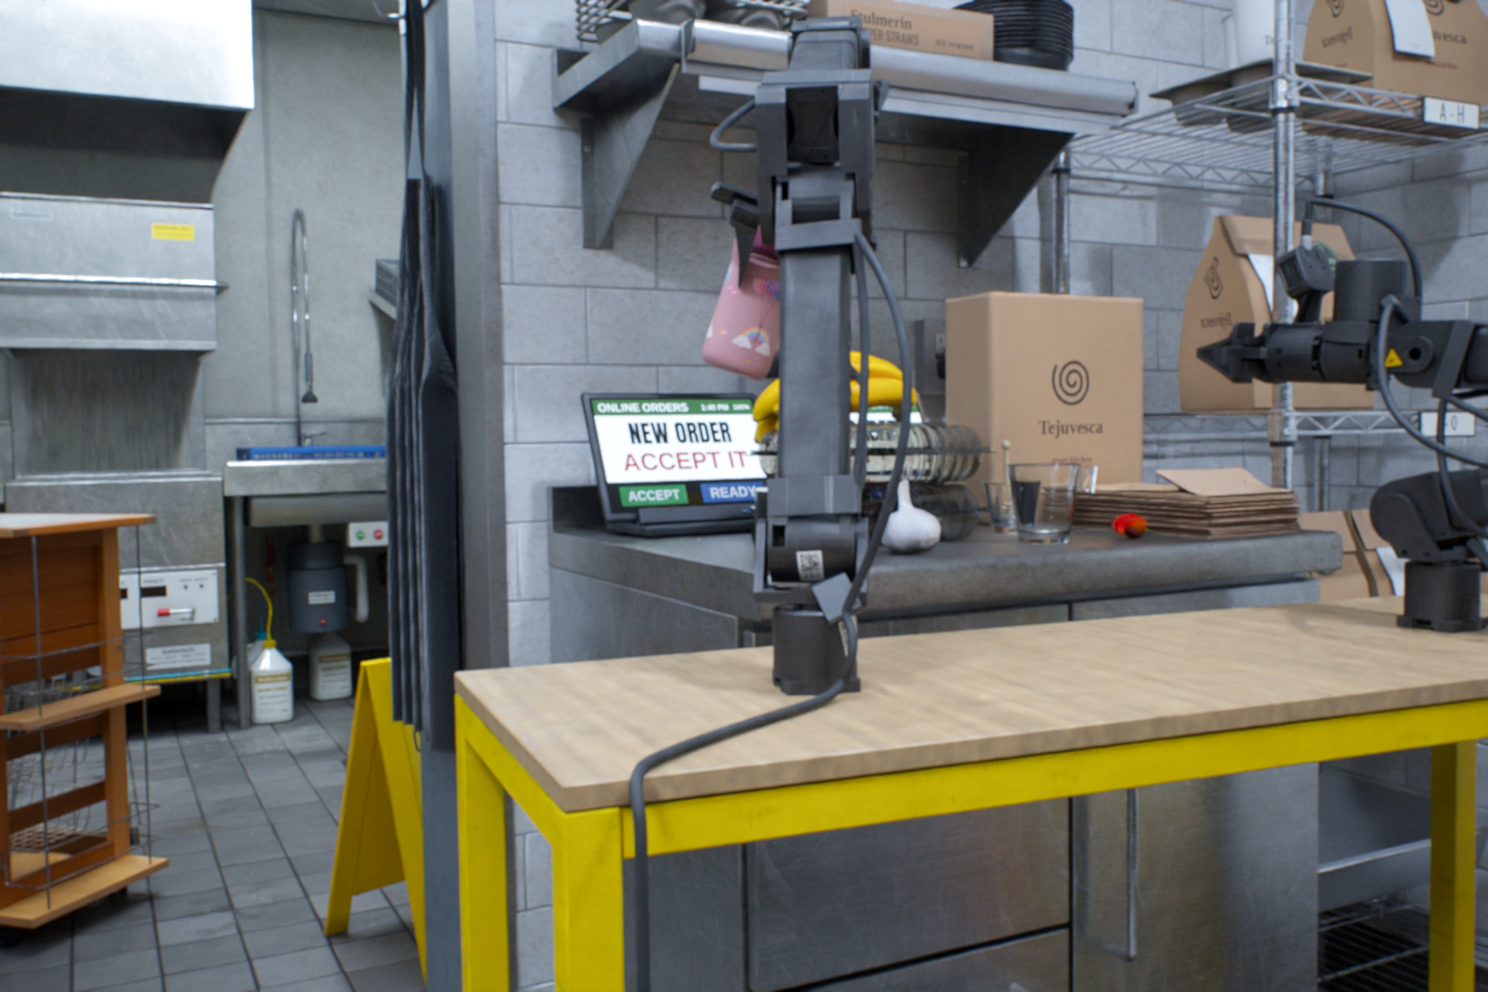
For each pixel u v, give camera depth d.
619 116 1.645
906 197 1.958
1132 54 2.148
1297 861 1.553
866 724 0.824
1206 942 1.490
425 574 1.841
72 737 2.892
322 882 3.052
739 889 1.241
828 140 0.997
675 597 1.350
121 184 5.014
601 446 1.613
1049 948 1.384
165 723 4.772
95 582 2.955
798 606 0.923
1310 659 1.025
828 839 1.254
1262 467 2.320
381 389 5.488
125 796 3.011
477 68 1.651
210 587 4.528
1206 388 1.828
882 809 0.768
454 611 1.840
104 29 4.152
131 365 4.990
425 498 1.830
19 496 4.259
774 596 0.926
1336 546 1.523
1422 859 1.933
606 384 1.752
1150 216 2.179
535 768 0.757
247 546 5.270
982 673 0.987
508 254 1.684
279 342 5.296
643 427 1.651
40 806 2.809
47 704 2.794
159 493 4.449
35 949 2.678
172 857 3.254
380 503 4.843
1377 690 0.908
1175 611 1.449
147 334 4.400
